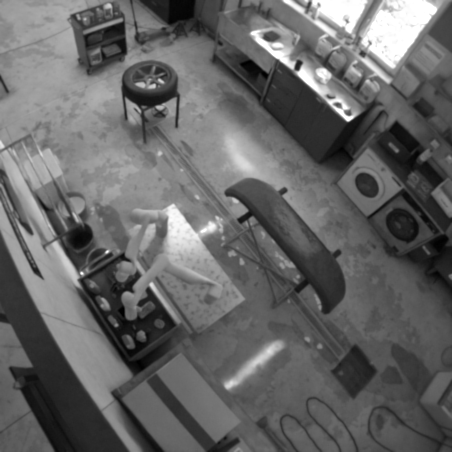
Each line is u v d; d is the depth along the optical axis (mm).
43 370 860
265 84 4246
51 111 3835
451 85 2441
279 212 2693
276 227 2627
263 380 2879
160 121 3740
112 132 3824
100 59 4127
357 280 3486
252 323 3110
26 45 4335
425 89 2862
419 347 3234
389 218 3472
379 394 2945
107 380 1238
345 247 3645
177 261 2452
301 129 4017
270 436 2645
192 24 5089
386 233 3680
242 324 3091
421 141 3233
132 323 1957
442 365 3173
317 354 3060
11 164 2407
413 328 3327
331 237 3672
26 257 1228
